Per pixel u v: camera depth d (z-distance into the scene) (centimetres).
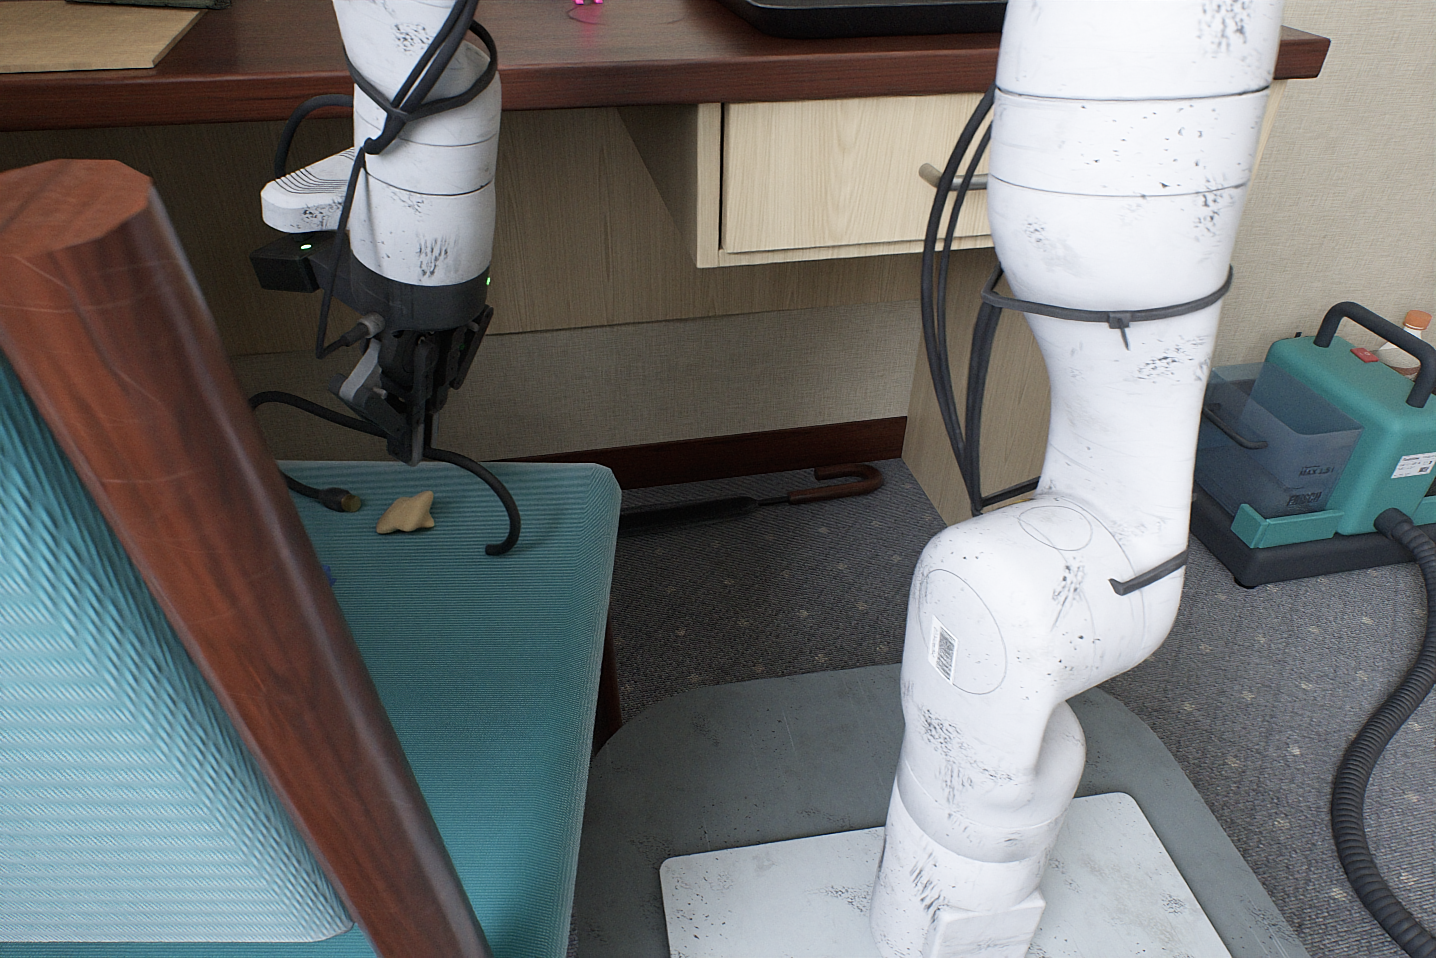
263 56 62.8
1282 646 125.2
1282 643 125.6
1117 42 30.0
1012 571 39.8
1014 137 33.8
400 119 42.9
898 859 54.0
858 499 150.1
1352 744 109.8
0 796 22.9
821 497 145.6
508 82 62.5
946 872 50.9
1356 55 135.7
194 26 70.4
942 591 42.8
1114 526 42.2
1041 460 115.6
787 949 59.8
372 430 63.1
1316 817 104.0
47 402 14.4
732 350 141.4
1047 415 113.1
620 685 117.9
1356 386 127.5
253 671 19.3
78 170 14.1
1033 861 50.0
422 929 30.0
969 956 54.6
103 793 22.8
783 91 66.7
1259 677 120.6
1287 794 106.3
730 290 133.0
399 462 75.4
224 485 16.3
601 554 66.9
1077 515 42.5
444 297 51.2
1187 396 37.5
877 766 72.4
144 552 16.7
